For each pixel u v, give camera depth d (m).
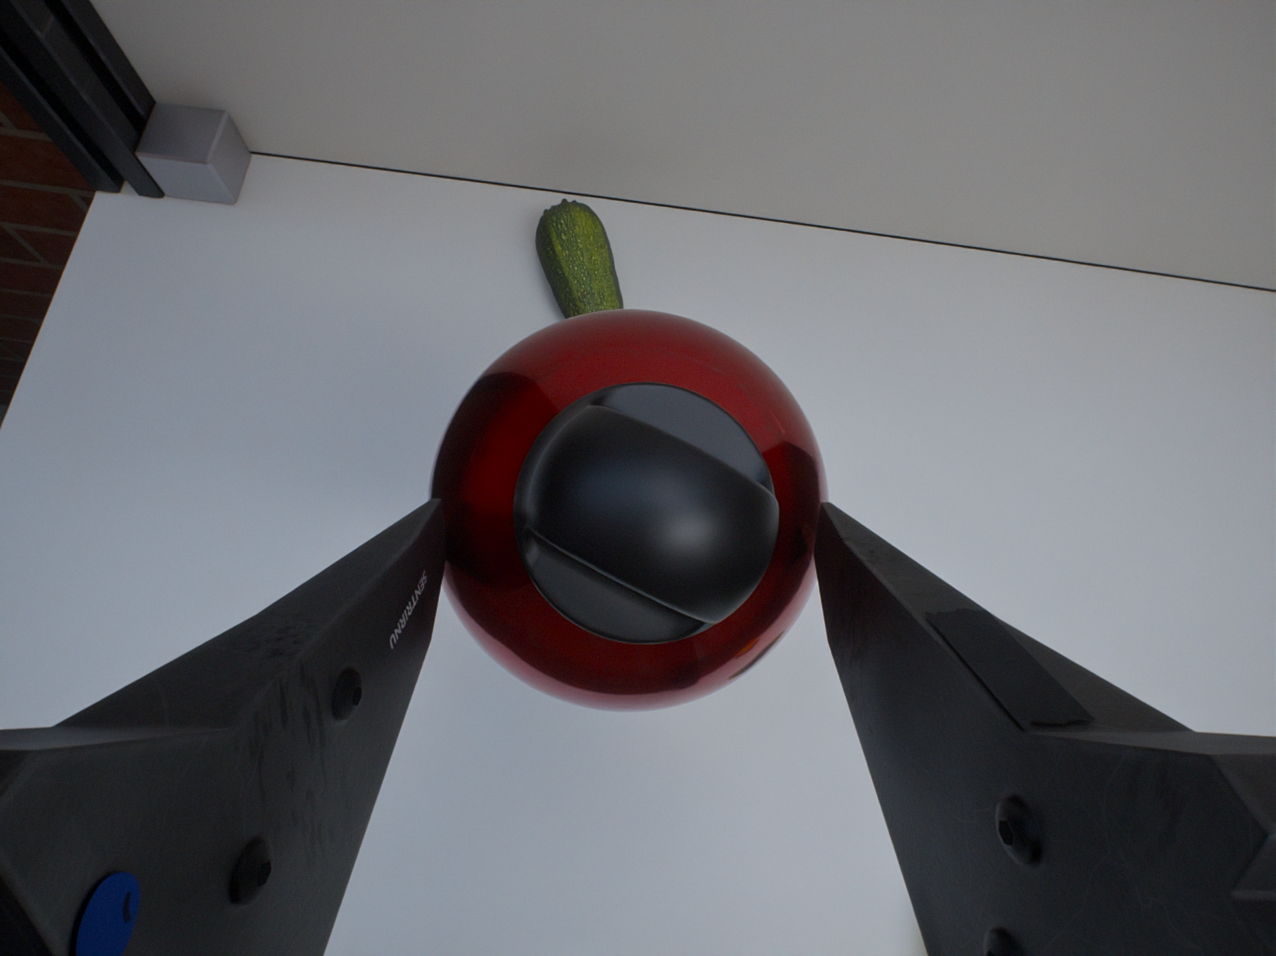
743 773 0.365
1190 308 0.471
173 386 0.406
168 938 0.064
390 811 0.348
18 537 0.375
